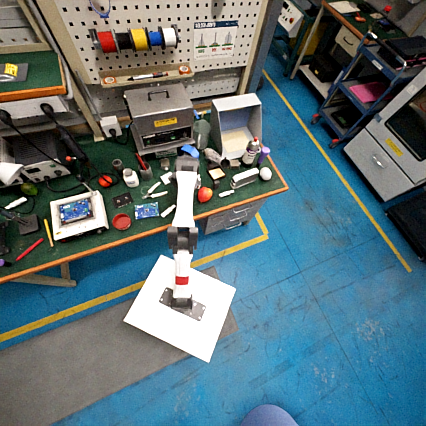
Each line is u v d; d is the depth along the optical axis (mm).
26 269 819
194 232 581
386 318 1673
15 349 1303
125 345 1382
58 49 781
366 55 1793
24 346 1314
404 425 1388
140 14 741
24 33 710
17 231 874
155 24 783
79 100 923
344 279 1768
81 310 1437
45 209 928
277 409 1292
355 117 2405
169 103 861
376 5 2186
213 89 1198
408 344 1609
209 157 1154
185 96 892
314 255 1827
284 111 2601
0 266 811
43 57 712
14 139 916
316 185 2163
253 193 1102
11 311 1385
